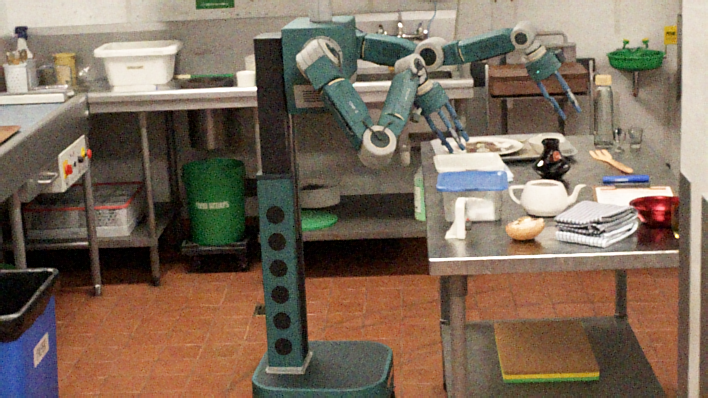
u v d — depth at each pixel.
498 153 4.173
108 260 6.501
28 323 3.860
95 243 5.875
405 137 5.796
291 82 3.914
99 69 6.528
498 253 3.170
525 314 5.418
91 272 5.910
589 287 5.721
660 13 6.376
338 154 6.604
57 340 5.380
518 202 3.521
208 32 6.463
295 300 4.143
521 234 3.239
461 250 3.210
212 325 5.473
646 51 6.313
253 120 5.828
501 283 5.837
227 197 6.111
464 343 3.256
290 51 3.891
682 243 1.350
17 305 4.208
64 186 5.344
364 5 6.425
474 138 4.460
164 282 6.095
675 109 6.482
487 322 4.591
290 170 4.083
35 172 4.948
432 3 6.410
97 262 5.897
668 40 6.249
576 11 6.390
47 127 5.133
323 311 5.578
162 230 6.101
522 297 5.633
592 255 3.134
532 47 3.947
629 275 5.862
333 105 3.716
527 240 3.268
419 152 6.584
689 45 1.289
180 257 6.487
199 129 6.063
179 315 5.622
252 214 6.694
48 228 6.174
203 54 6.489
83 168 5.662
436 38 4.108
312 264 6.263
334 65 3.768
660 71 6.442
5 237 6.113
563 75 5.938
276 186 4.063
